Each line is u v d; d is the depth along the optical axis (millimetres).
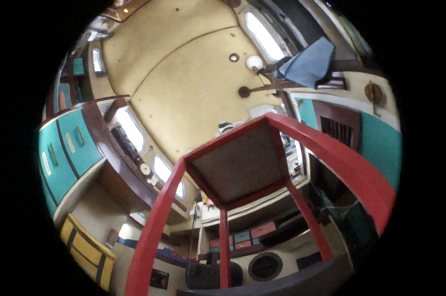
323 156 135
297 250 315
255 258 397
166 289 207
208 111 1414
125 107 662
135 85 1096
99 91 691
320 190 520
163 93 1259
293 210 732
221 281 225
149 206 525
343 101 148
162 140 1452
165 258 379
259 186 538
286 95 445
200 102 1363
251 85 1213
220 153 456
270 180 524
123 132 952
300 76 252
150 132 1371
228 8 555
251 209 708
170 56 1061
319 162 564
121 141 926
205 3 517
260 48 888
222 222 490
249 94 1246
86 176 239
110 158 413
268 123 377
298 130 197
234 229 856
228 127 733
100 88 700
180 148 1548
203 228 775
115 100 553
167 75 1174
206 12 631
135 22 536
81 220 199
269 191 516
